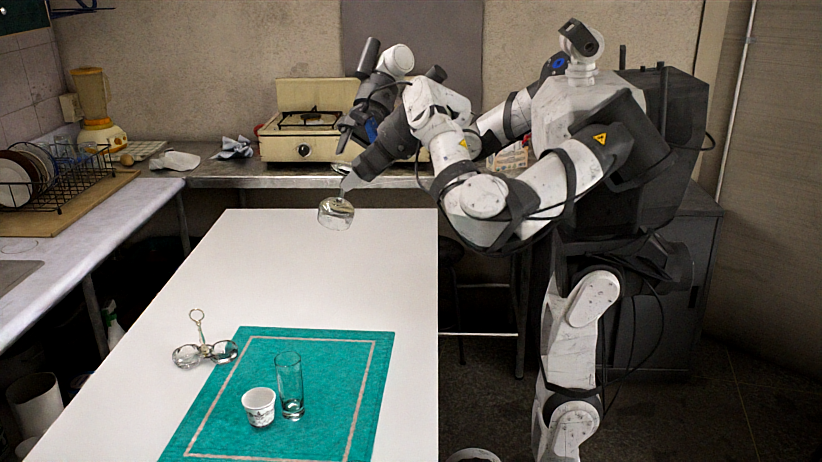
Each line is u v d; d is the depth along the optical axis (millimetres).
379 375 1380
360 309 1643
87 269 1721
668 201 1248
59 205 2100
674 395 2535
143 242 2936
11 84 2389
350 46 2573
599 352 2569
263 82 2677
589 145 1016
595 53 1172
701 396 2526
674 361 2539
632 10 2467
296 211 2273
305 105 2631
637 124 1028
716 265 2766
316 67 2637
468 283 2962
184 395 1339
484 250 1068
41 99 2566
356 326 1570
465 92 2607
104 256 1808
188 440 1209
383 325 1571
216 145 2733
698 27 2477
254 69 2657
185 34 2616
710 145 2633
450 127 1089
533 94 1467
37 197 2033
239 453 1174
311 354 1458
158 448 1197
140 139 2817
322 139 2372
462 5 2489
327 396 1319
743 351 2792
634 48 2524
